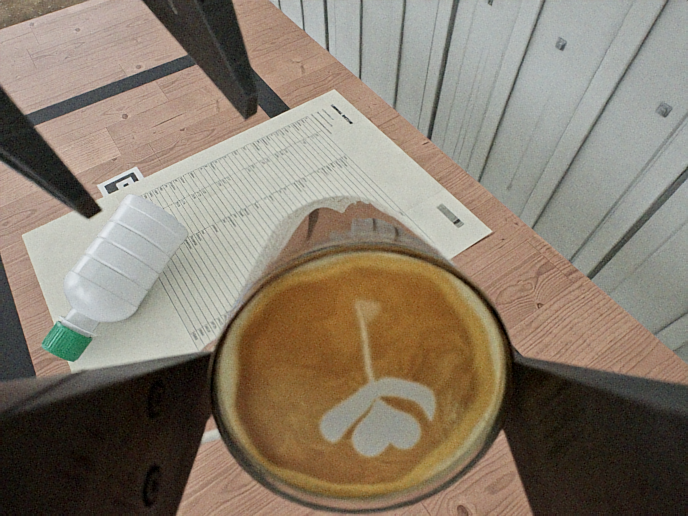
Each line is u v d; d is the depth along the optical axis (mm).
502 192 860
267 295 108
